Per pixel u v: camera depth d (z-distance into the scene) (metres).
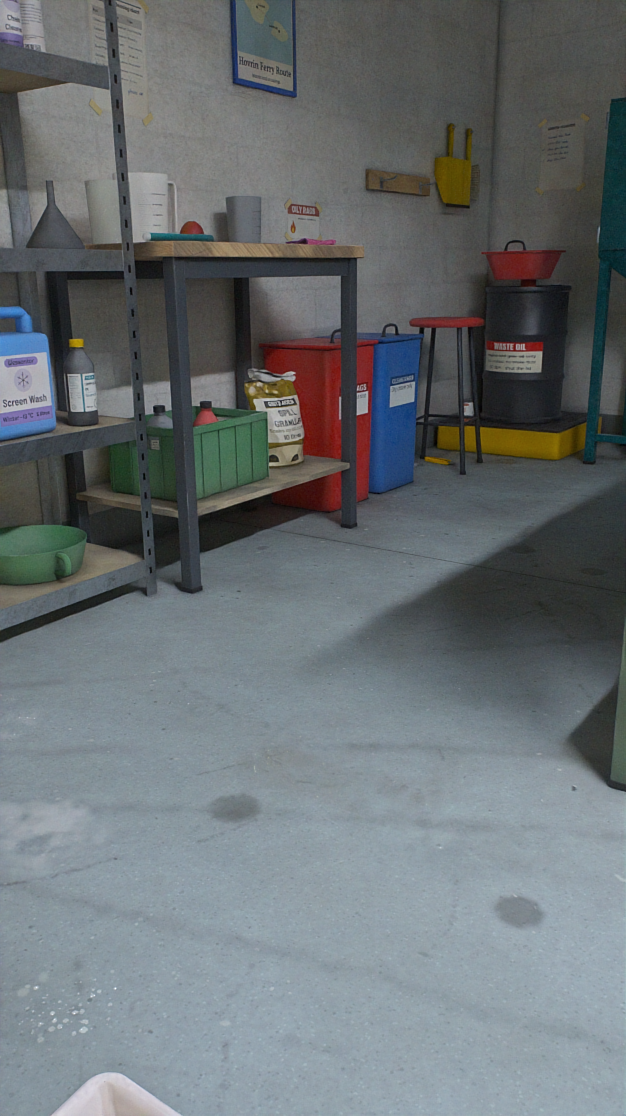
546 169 4.319
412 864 1.300
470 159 4.219
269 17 3.002
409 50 3.712
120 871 1.297
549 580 2.479
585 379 4.454
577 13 4.083
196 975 1.103
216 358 3.069
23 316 2.065
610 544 2.794
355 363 2.879
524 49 4.248
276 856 1.323
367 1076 0.962
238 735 1.672
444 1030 1.018
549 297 4.050
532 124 4.307
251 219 2.834
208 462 2.503
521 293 4.050
